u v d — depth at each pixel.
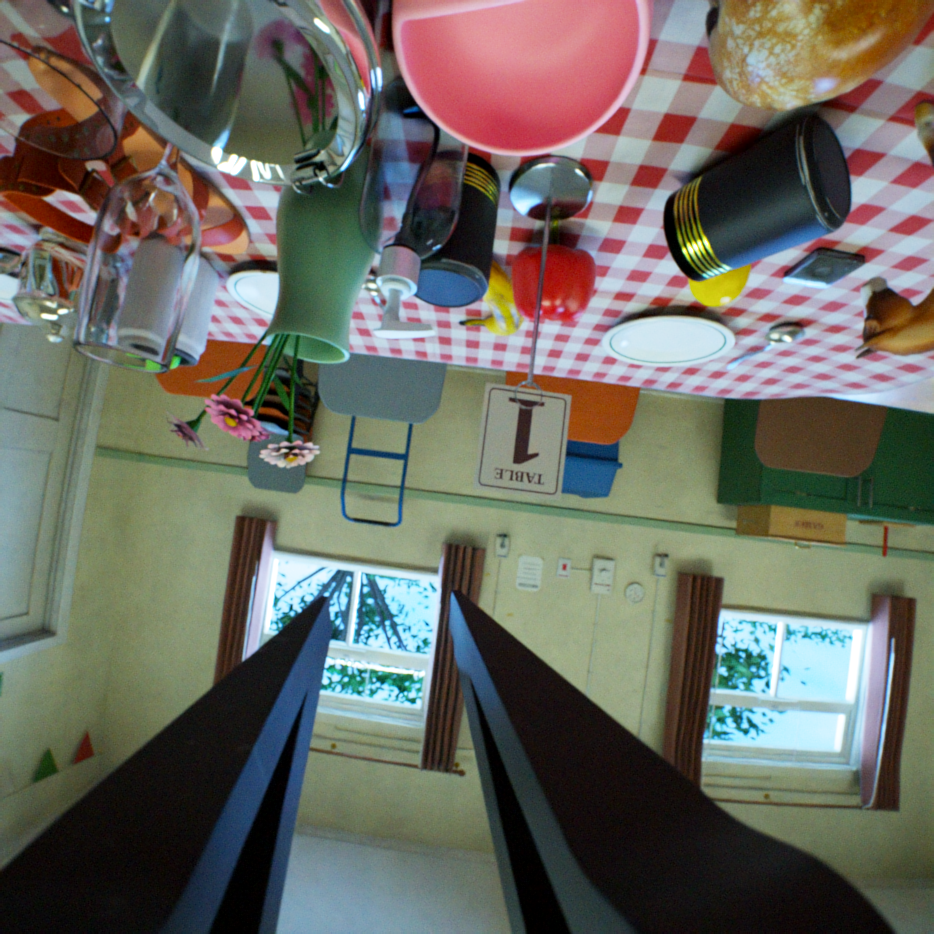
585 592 2.608
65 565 2.253
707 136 0.274
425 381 1.236
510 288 0.478
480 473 0.328
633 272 0.450
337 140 0.222
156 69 0.185
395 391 1.244
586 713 0.058
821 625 2.587
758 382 0.688
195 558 2.683
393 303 0.261
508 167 0.330
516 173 0.331
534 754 0.051
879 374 0.572
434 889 2.235
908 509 2.163
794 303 0.456
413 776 2.552
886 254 0.351
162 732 0.051
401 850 2.484
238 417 0.279
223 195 0.397
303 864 2.278
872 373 0.575
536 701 0.060
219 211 0.415
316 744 2.580
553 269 0.381
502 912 2.132
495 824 0.065
